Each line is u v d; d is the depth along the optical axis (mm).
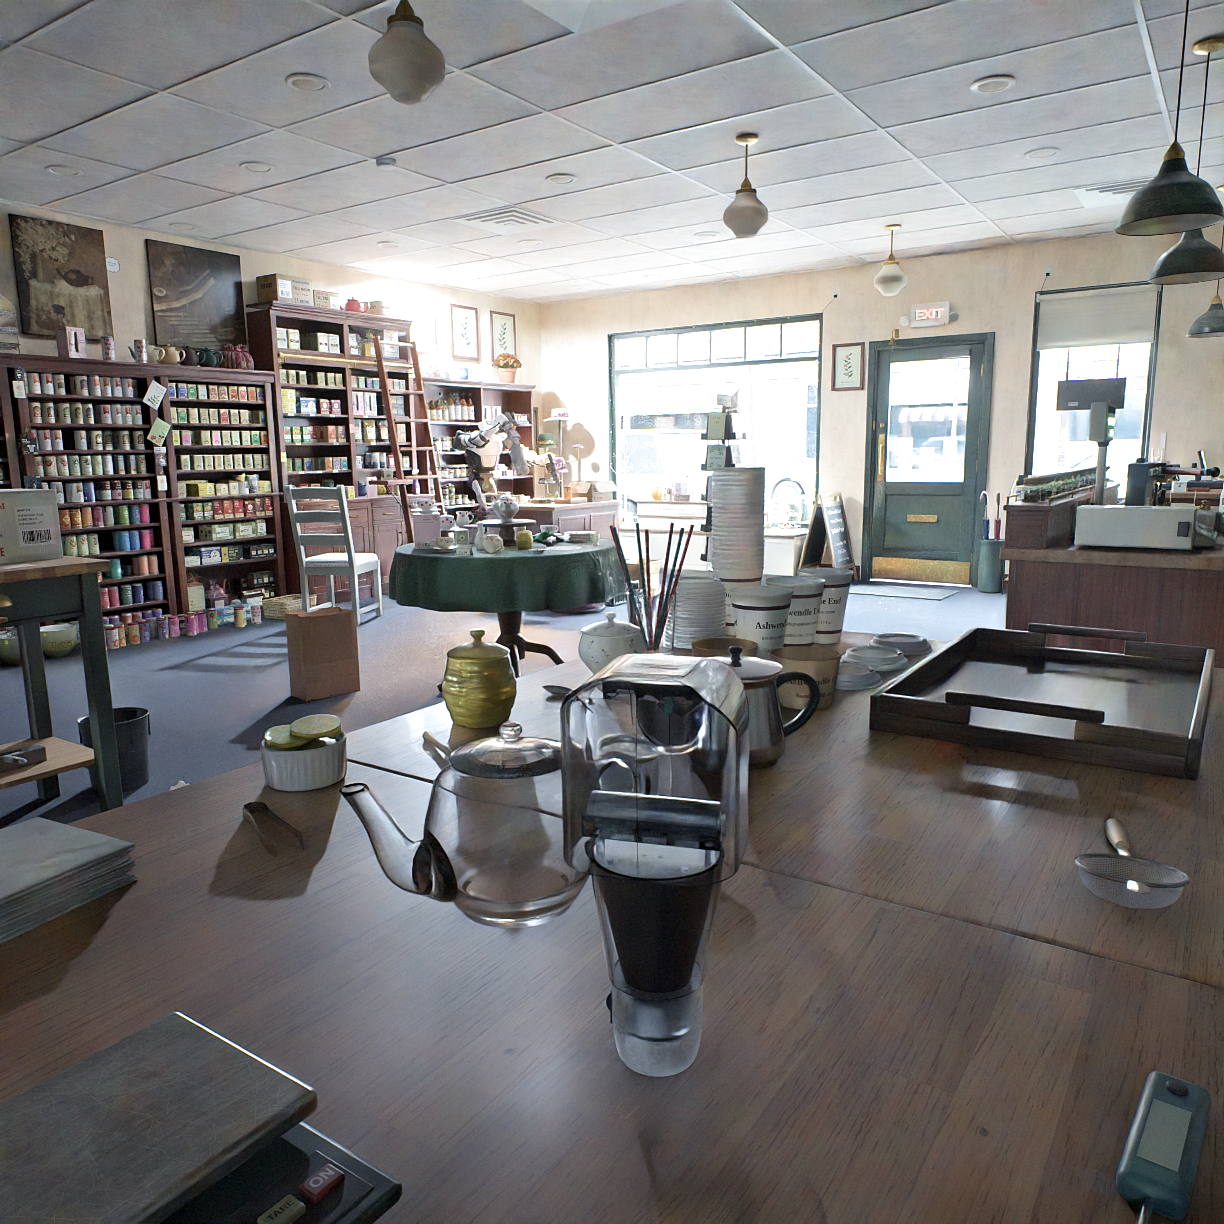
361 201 6000
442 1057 484
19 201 5883
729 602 1552
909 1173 402
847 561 8555
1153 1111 417
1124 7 3477
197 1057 440
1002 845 730
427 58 2867
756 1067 473
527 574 4222
